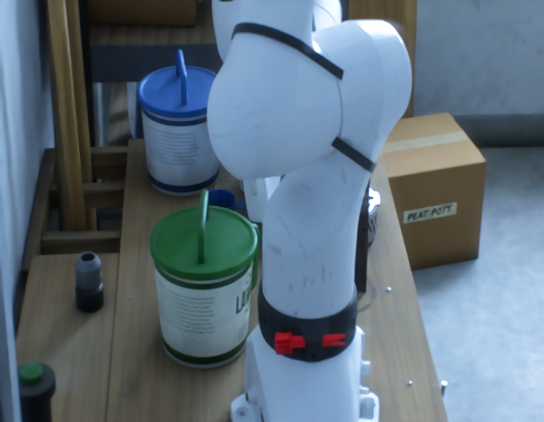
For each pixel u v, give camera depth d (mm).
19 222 1766
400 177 3283
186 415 1477
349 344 1396
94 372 1538
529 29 3844
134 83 2700
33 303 1651
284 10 1253
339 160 1333
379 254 1759
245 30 1266
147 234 1790
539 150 3971
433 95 3907
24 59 1841
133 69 2026
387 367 1556
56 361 1554
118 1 2056
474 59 3869
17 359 1556
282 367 1380
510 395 3000
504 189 3774
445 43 3841
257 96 1239
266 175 1279
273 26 1253
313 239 1337
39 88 2009
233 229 1561
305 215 1345
